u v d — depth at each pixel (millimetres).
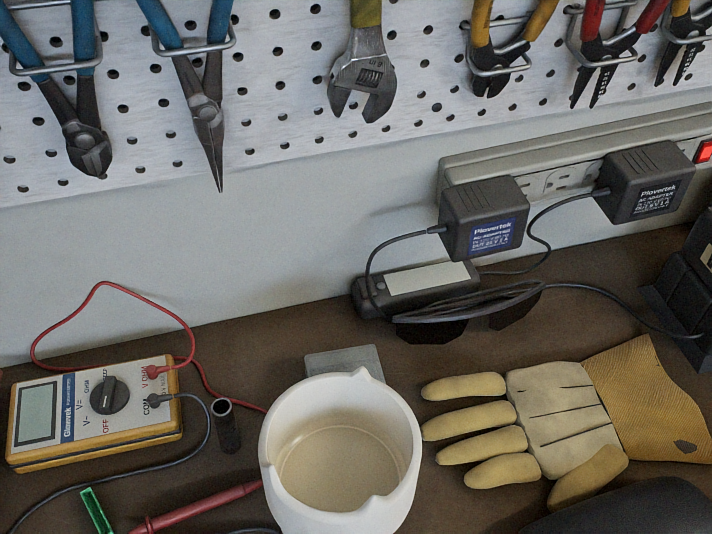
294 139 504
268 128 491
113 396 572
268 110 480
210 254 602
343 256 652
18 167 459
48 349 634
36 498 553
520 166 581
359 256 658
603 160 598
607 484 567
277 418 493
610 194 595
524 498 558
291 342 653
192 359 635
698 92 621
